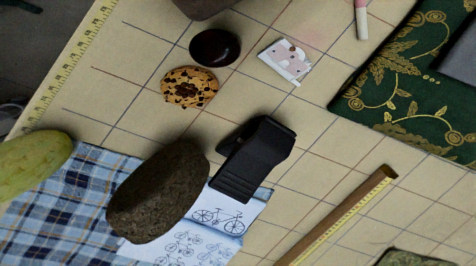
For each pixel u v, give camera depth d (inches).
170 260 10.49
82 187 10.55
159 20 8.99
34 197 10.51
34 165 7.76
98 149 10.10
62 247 11.29
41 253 11.30
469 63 8.93
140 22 8.97
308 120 10.48
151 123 10.03
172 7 8.91
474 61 8.92
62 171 10.23
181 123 10.12
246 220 11.00
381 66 9.32
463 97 9.91
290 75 9.63
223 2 7.56
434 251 13.02
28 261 11.37
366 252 12.71
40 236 11.06
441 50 9.39
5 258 11.24
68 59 9.12
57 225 10.96
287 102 10.20
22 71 42.87
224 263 10.71
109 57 9.22
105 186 10.61
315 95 10.20
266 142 8.41
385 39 9.77
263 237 11.99
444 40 9.27
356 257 12.75
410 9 9.52
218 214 10.85
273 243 12.13
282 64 9.36
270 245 12.15
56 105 9.56
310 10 9.27
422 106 9.98
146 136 10.16
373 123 9.98
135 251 10.26
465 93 9.78
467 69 8.99
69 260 11.50
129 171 10.50
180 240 10.59
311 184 11.36
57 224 10.95
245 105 10.10
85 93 9.52
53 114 9.65
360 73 9.89
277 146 8.56
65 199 10.65
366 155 11.13
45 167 8.10
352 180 11.46
